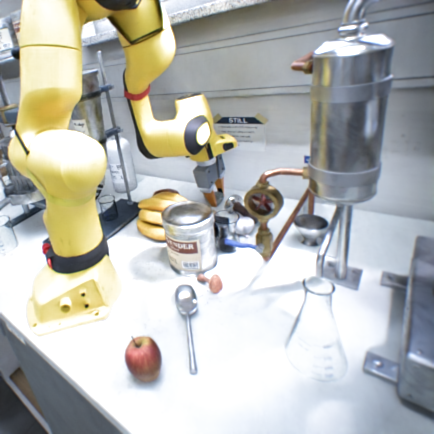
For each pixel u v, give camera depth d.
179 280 0.692
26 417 1.363
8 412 1.399
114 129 0.929
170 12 0.981
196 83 0.922
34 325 0.655
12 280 0.814
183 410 0.454
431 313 0.417
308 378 0.459
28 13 0.508
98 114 0.832
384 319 0.516
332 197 0.452
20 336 0.714
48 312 0.637
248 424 0.422
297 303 0.578
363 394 0.427
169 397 0.474
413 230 0.685
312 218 0.728
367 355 0.460
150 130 0.798
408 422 0.390
